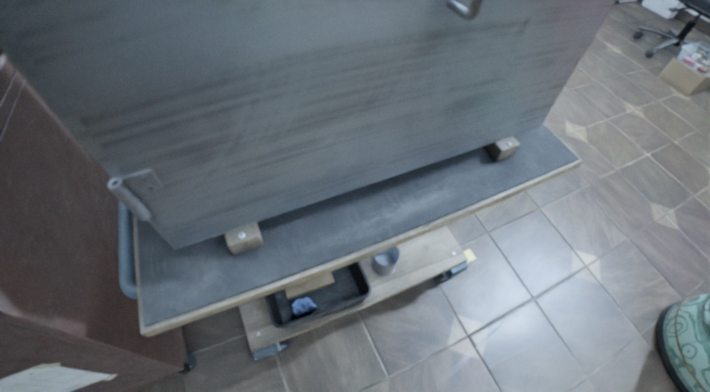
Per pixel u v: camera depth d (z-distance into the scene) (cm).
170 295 38.4
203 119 26.4
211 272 40.5
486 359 93.9
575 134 156.8
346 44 26.6
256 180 35.1
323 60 27.0
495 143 51.8
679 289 107.1
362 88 31.2
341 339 97.4
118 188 26.7
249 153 31.7
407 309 103.5
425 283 108.9
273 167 34.7
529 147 55.7
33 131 46.4
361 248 43.4
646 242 119.2
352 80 30.0
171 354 71.3
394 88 32.9
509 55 35.9
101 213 61.5
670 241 119.6
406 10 26.2
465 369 92.3
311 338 97.3
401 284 86.5
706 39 243.9
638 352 94.1
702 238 120.7
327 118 32.5
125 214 48.4
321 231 44.7
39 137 47.6
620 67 201.7
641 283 108.6
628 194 134.1
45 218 43.8
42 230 42.4
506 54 35.5
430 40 29.8
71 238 48.8
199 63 22.6
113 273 58.8
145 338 62.1
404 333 98.8
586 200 131.4
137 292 38.8
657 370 90.6
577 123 162.2
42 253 40.9
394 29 27.3
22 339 37.3
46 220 43.9
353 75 29.5
